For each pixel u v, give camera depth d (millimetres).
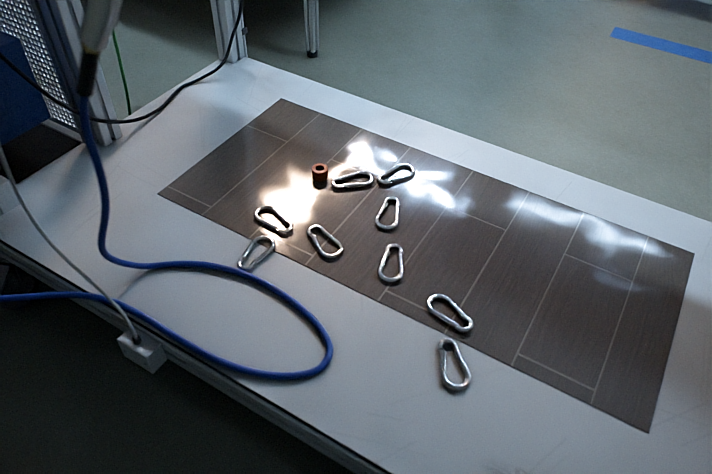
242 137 1166
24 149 1238
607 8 2112
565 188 1089
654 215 1044
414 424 750
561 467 717
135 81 1669
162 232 976
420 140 1180
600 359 827
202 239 968
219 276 913
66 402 971
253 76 1331
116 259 856
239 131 1180
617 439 745
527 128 1568
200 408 971
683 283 932
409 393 781
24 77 918
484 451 728
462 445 733
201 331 840
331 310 874
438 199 1055
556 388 793
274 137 1169
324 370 802
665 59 1860
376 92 1669
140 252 943
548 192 1079
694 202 1377
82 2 2011
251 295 889
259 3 2050
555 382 799
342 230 991
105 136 1122
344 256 950
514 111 1623
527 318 874
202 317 857
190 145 1144
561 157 1483
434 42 1890
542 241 988
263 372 785
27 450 912
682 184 1423
